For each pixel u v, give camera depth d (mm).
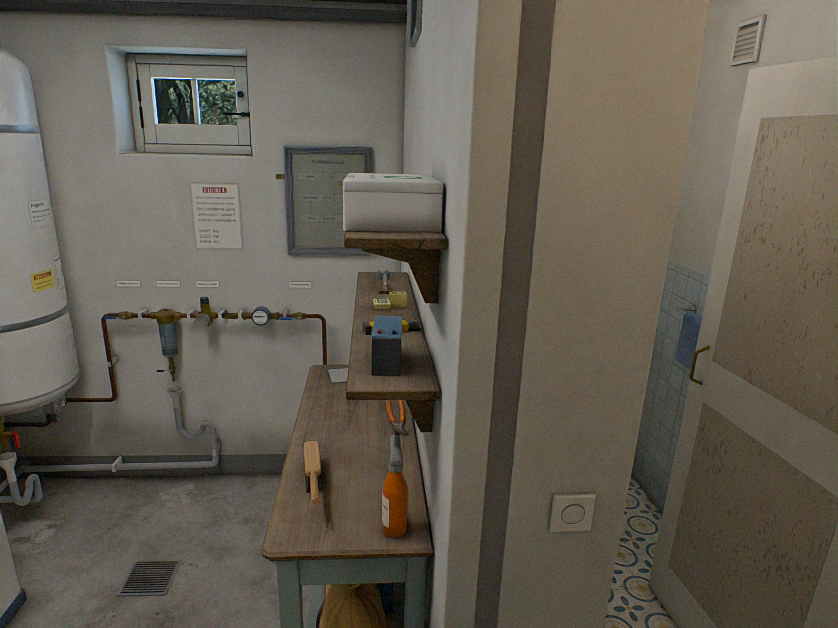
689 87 833
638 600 2242
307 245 2647
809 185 1486
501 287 910
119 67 2469
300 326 2783
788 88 1548
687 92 835
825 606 1453
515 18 787
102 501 2762
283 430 2955
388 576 1322
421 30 1639
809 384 1499
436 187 1088
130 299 2680
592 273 913
